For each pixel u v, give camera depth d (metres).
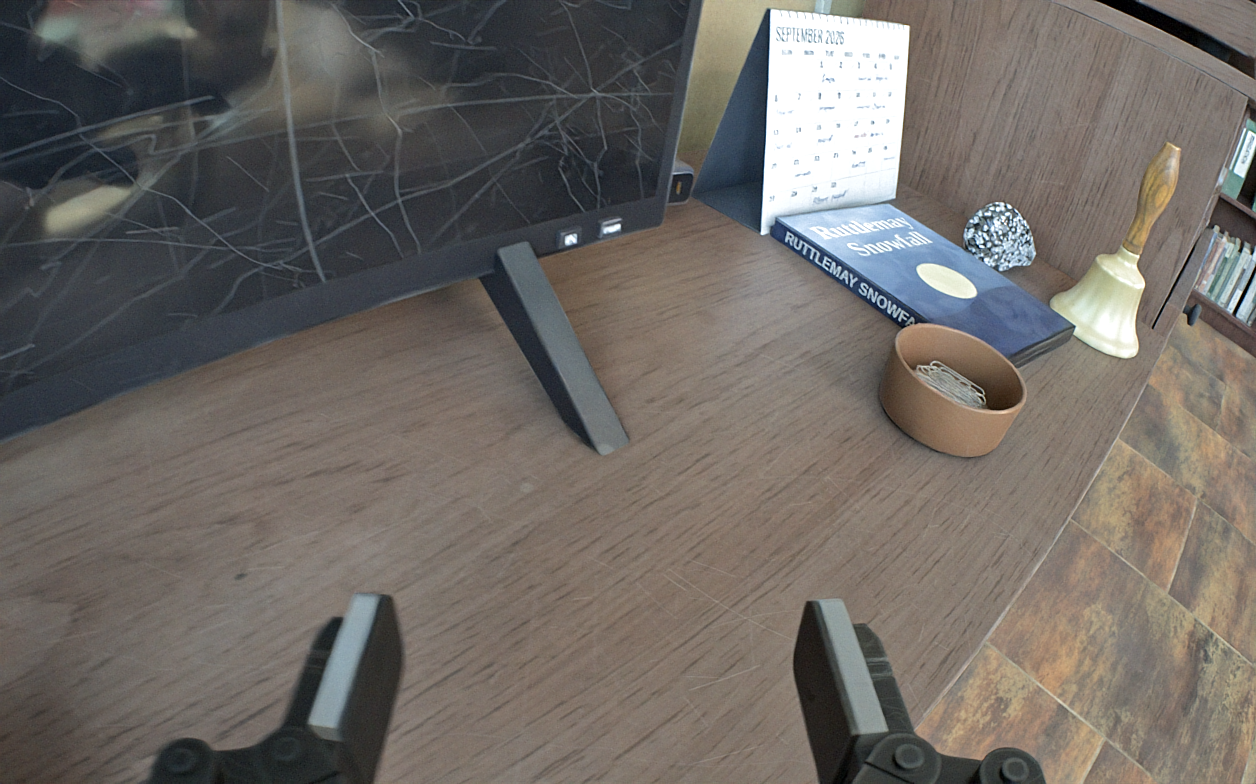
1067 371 0.425
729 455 0.319
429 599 0.239
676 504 0.291
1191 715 0.830
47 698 0.173
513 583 0.250
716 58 0.688
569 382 0.311
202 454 0.272
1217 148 0.454
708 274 0.446
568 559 0.262
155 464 0.263
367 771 0.117
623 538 0.274
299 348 0.336
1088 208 0.574
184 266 0.218
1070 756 0.787
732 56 0.701
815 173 0.523
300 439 0.289
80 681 0.182
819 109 0.499
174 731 0.180
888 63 0.541
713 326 0.400
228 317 0.242
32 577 0.206
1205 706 0.842
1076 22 0.512
